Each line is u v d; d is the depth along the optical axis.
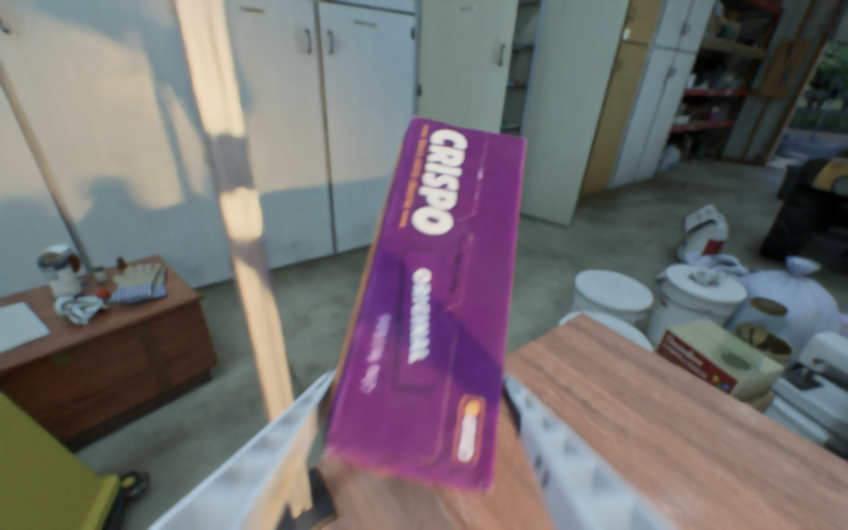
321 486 0.396
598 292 1.545
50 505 0.804
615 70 3.429
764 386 1.226
